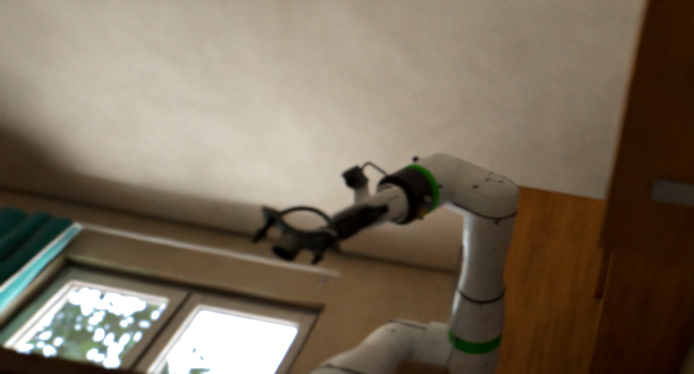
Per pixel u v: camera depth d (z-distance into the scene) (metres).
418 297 2.828
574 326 1.522
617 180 0.444
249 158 2.519
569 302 1.583
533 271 1.642
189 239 2.719
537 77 2.280
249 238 2.829
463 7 2.086
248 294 2.620
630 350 1.140
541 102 2.354
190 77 2.237
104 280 2.465
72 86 2.247
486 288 1.129
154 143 2.456
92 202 2.700
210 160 2.525
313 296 2.665
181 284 2.582
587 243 1.781
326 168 2.561
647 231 0.478
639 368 1.183
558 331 1.497
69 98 2.286
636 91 0.395
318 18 2.092
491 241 1.079
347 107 2.351
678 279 1.002
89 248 2.512
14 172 2.563
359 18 2.098
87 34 2.091
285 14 2.075
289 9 2.063
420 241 2.865
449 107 2.361
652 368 1.183
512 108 2.370
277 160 2.528
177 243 2.566
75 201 2.695
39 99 2.285
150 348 2.300
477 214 1.054
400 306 2.757
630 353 1.147
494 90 2.314
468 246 1.090
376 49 2.184
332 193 2.659
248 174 2.581
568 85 2.306
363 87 2.291
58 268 2.429
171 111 2.344
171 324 2.397
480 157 2.528
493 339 1.185
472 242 1.080
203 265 2.624
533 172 2.583
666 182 0.442
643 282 1.006
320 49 2.175
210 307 2.521
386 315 2.694
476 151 2.507
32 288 2.298
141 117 2.361
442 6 2.081
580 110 2.381
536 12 2.107
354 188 0.913
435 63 2.230
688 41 0.372
